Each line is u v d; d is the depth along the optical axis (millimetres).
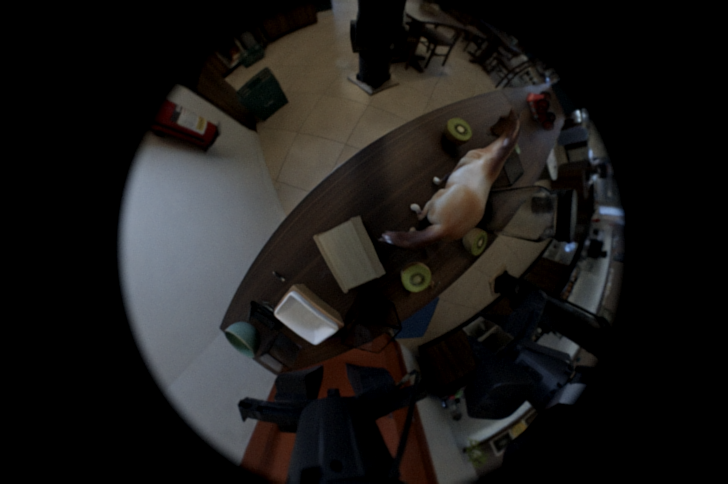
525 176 201
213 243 371
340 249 180
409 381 1029
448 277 249
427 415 680
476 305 1626
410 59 597
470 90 818
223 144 442
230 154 522
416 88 862
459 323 1685
